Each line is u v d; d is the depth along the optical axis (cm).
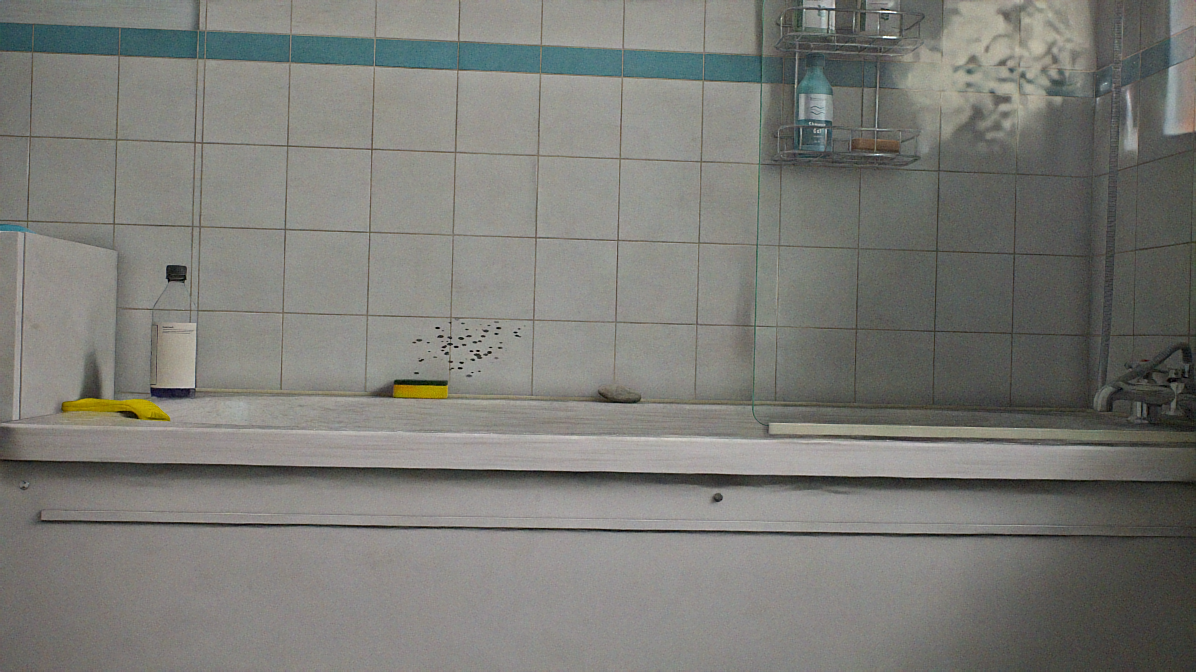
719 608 121.6
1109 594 124.8
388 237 186.3
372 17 186.1
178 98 183.8
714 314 190.2
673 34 189.7
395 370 186.4
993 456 122.6
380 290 186.2
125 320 183.2
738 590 121.8
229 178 184.4
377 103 186.2
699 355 190.0
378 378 186.1
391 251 186.3
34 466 116.4
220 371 184.3
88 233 182.8
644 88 189.4
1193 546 125.5
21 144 182.0
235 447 116.7
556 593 120.3
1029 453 122.9
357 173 185.9
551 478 120.3
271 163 184.9
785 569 122.1
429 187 186.8
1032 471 122.9
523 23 187.9
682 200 189.8
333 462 117.5
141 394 183.4
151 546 117.3
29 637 116.4
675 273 189.7
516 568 120.0
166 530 117.4
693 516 121.4
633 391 184.5
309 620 118.5
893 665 123.0
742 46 190.5
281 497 118.3
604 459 119.5
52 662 116.6
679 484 121.3
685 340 189.8
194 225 184.0
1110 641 124.8
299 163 185.2
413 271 186.6
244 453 116.8
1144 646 125.0
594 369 188.7
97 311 174.9
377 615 119.0
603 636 120.7
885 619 122.9
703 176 190.0
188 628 117.6
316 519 118.2
